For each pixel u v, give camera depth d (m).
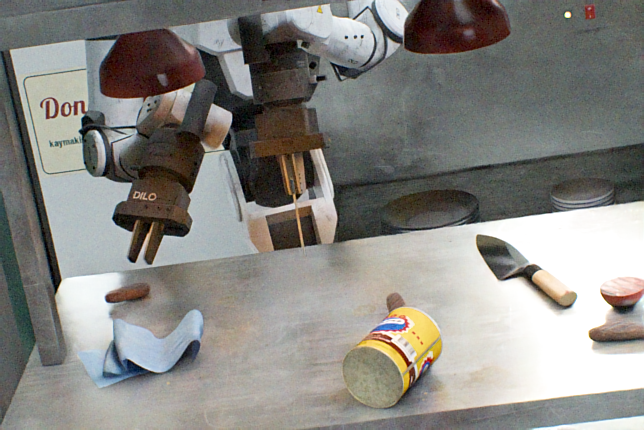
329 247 2.811
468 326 2.468
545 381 2.284
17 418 2.426
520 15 4.238
